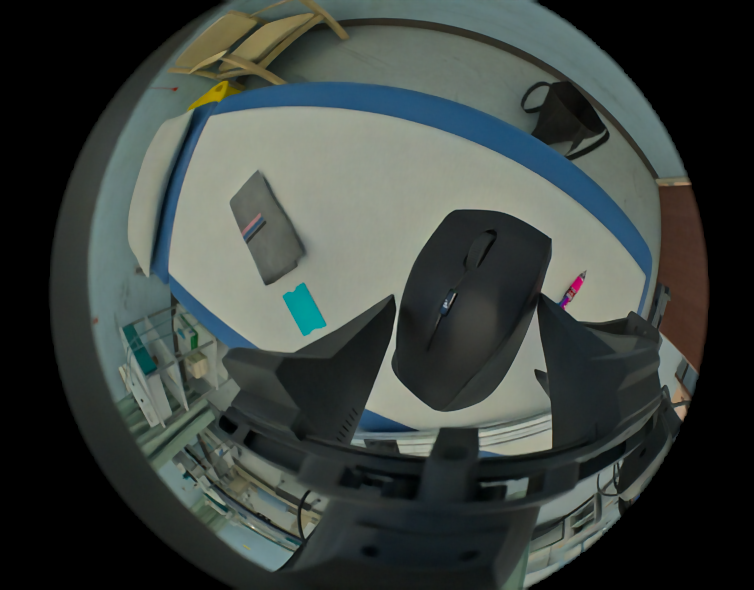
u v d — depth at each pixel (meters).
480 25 0.407
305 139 0.398
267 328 0.507
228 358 0.067
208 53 0.344
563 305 0.329
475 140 0.332
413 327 0.120
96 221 0.376
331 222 0.421
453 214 0.128
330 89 0.366
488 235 0.106
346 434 0.093
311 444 0.065
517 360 0.387
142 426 0.733
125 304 0.901
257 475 1.907
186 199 0.517
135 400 0.590
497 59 0.636
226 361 0.068
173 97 0.499
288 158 0.415
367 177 0.389
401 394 0.457
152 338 0.943
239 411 0.073
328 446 0.064
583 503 0.940
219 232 0.495
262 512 2.630
